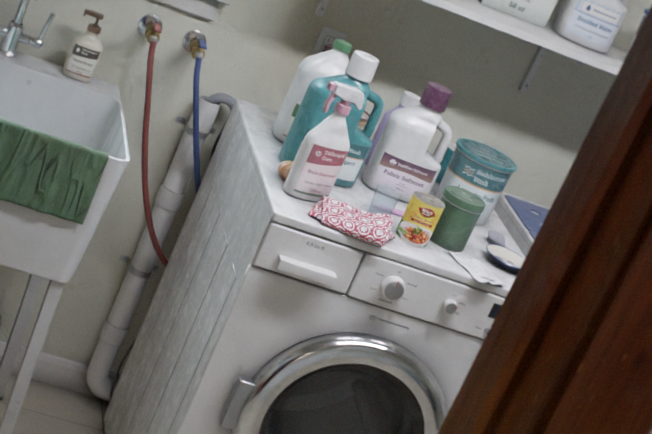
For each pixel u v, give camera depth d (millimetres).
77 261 3667
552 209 1025
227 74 4113
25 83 3893
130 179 4188
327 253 3384
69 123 3949
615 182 947
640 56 951
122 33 4026
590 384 937
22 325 4116
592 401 941
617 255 924
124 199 4208
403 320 3484
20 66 3876
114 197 4201
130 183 4192
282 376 3439
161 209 4159
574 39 4011
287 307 3426
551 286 973
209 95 4129
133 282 4228
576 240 962
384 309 3466
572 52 3915
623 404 942
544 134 4325
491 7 3993
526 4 4007
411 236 3483
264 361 3470
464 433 1018
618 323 924
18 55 3944
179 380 3635
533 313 981
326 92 3555
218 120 4160
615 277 923
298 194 3450
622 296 920
